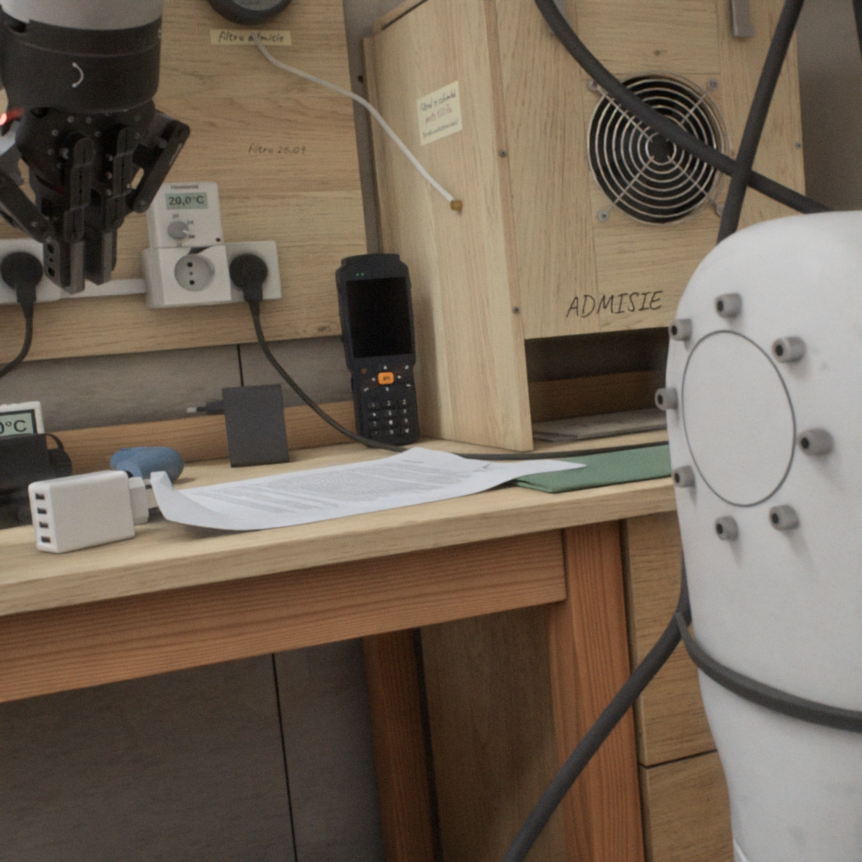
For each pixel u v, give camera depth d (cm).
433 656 130.5
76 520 79.2
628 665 92.7
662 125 35.8
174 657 79.7
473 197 115.4
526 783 113.2
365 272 124.0
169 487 84.7
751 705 27.0
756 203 121.3
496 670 116.0
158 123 65.7
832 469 23.4
